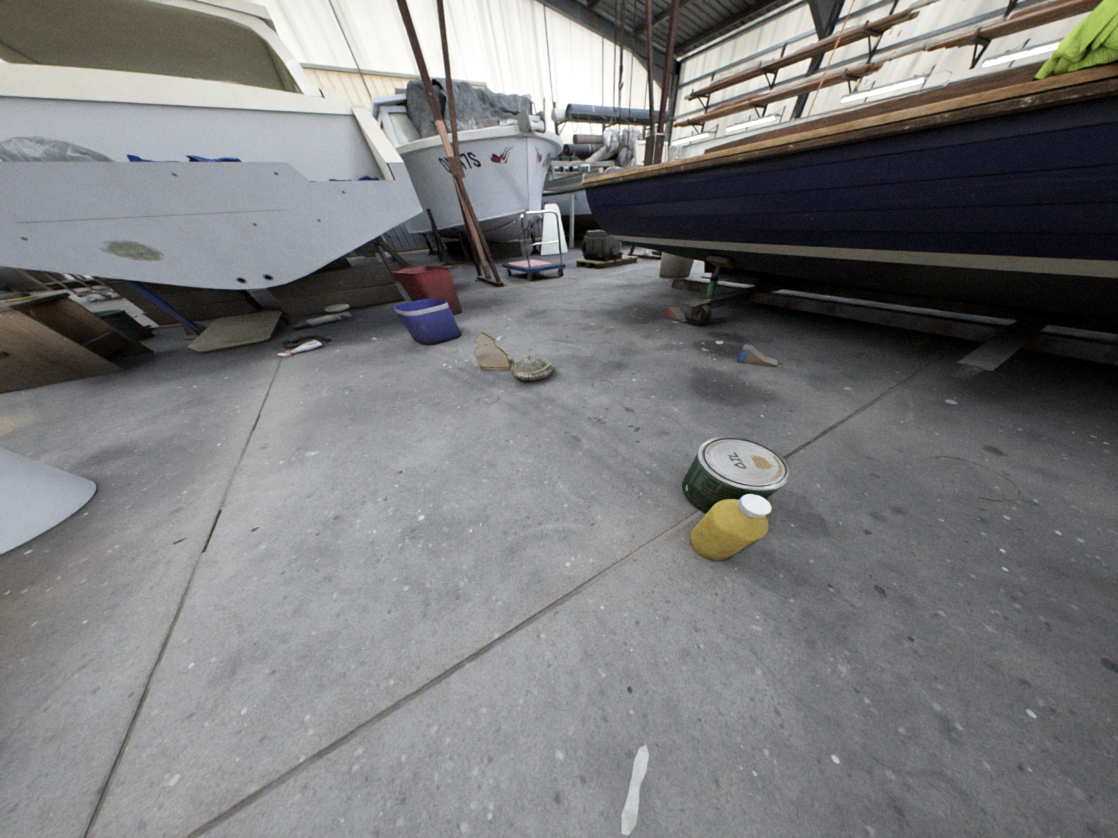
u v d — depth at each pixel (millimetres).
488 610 540
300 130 1582
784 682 436
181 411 1238
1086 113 501
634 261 3792
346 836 349
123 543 709
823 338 1465
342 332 2041
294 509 764
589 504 722
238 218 1287
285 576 617
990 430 852
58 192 1046
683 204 1261
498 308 2325
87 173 1048
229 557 661
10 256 1083
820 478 745
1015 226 644
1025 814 334
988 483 703
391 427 1047
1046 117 530
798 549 599
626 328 1760
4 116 1200
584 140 7409
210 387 1420
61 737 434
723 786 362
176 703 458
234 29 2186
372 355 1643
